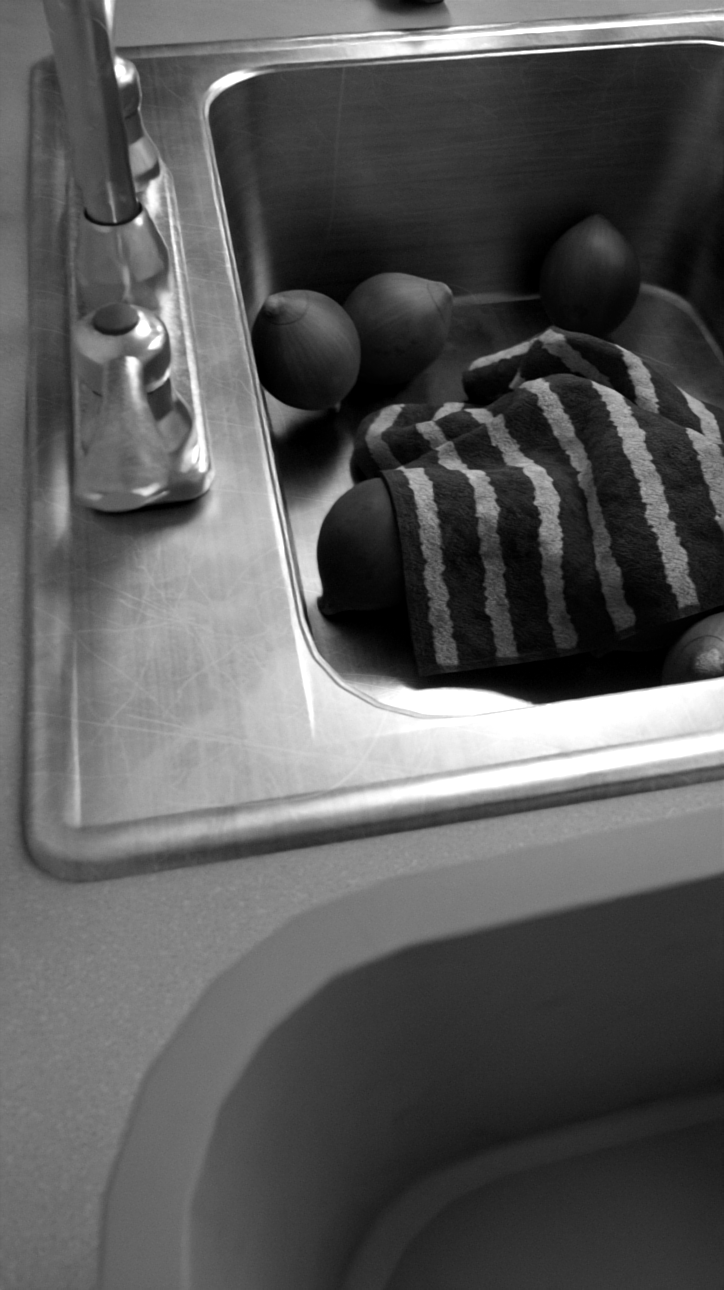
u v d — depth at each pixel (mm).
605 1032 239
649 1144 275
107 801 334
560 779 340
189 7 695
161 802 334
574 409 594
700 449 538
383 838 331
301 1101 203
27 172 567
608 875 200
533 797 337
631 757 346
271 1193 202
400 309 673
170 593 387
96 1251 261
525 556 559
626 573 529
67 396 452
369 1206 255
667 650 591
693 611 527
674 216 759
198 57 646
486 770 343
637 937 211
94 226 438
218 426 442
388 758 346
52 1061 288
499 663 567
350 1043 205
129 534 404
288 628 378
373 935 192
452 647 569
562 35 674
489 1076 241
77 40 381
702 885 203
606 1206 266
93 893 318
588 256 708
